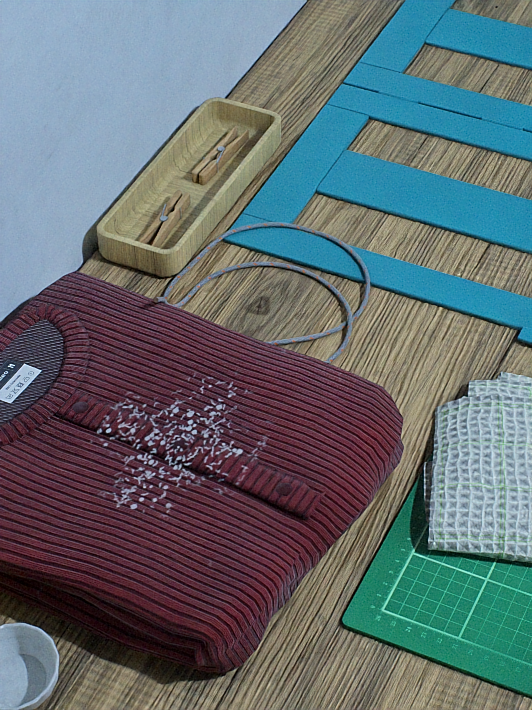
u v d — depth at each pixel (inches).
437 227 50.83
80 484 40.53
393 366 46.38
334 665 38.99
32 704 37.32
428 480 42.71
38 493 40.30
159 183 52.04
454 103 55.35
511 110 55.04
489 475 42.15
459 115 54.85
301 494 40.21
